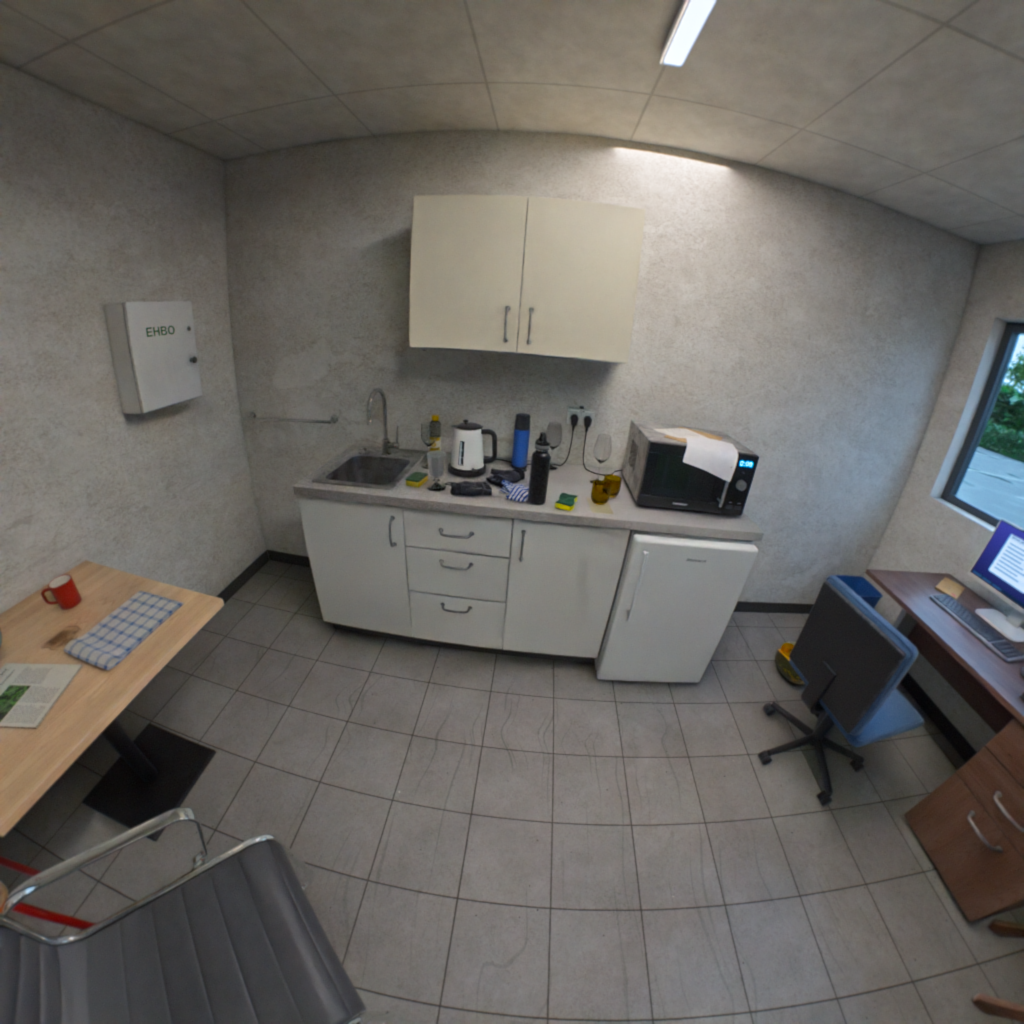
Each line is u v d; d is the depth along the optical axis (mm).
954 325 1447
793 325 1610
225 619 1928
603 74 923
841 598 1094
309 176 1501
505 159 1441
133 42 605
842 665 1060
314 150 1444
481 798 1257
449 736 1499
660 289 1630
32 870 619
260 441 2129
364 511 1585
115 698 689
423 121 1301
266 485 2252
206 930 480
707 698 1715
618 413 1898
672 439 1524
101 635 838
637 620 1613
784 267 1502
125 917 456
